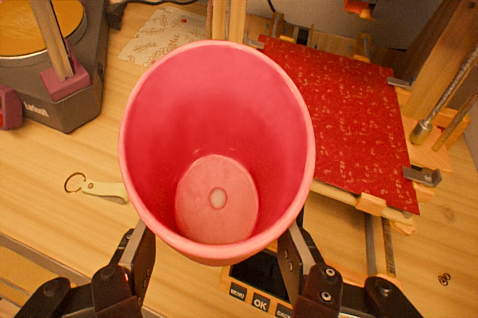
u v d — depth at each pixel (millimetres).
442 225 381
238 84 186
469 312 318
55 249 338
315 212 383
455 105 399
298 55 424
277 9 688
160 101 176
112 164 415
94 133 449
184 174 229
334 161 307
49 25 357
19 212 364
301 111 148
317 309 80
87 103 432
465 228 380
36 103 409
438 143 374
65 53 382
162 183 198
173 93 182
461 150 464
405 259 350
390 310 87
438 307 319
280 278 276
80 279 333
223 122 213
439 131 406
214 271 331
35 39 454
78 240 346
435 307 319
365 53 487
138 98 157
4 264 627
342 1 628
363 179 294
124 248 126
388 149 321
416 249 359
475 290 332
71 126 431
